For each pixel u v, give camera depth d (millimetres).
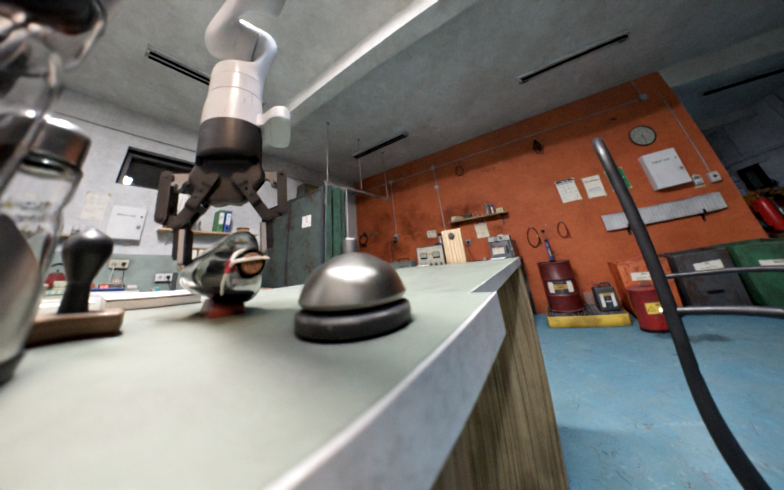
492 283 375
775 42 1949
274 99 2655
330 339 114
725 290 1602
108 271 1897
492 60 2407
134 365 83
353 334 114
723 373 984
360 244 5072
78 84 1918
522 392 694
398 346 104
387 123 3402
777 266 470
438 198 4214
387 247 4610
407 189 4696
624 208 491
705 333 1385
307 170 4571
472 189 3866
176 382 72
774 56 1979
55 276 1453
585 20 1962
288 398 65
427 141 4064
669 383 1023
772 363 994
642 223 460
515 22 1980
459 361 103
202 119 246
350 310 128
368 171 5145
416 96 2881
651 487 597
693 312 362
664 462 657
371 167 4943
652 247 438
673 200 2286
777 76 2756
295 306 234
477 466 690
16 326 67
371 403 61
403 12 1777
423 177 4538
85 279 122
